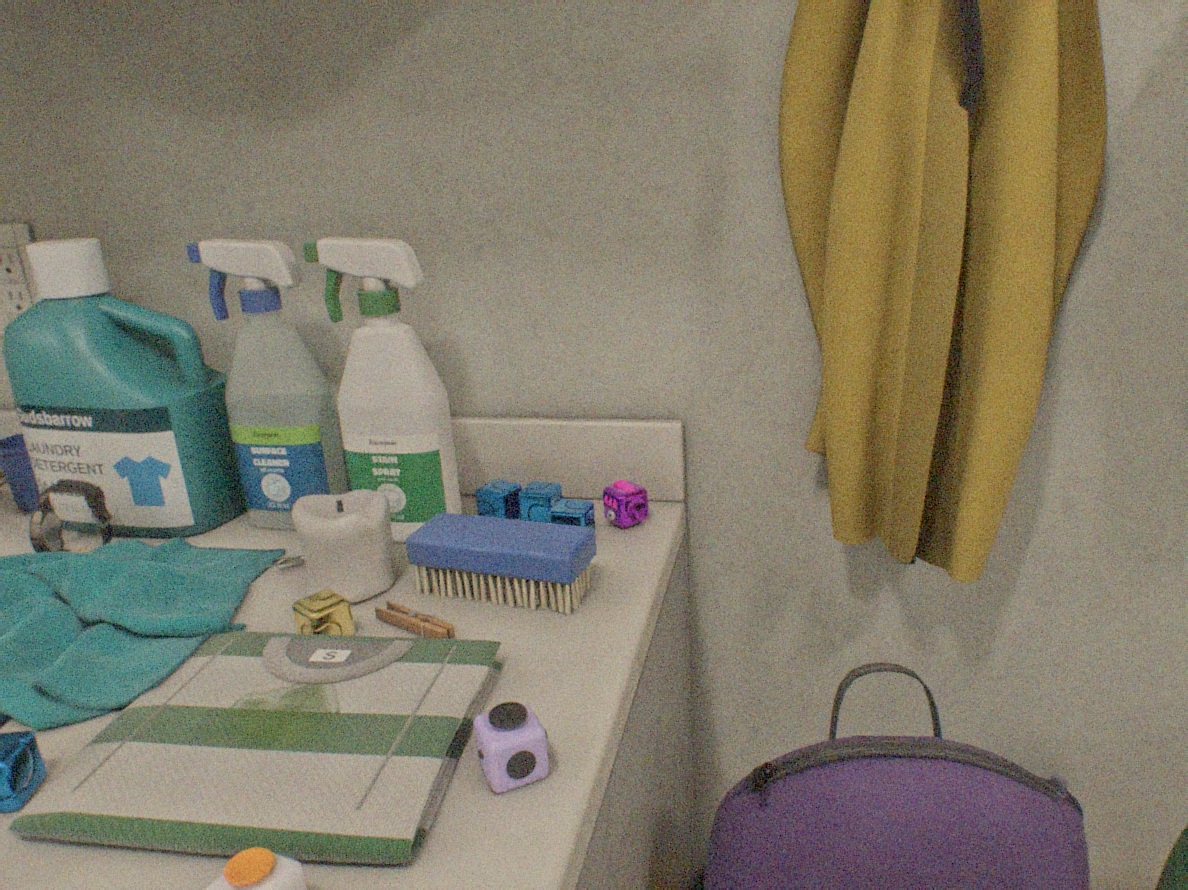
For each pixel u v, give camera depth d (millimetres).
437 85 776
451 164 798
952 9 603
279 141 821
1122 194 703
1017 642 852
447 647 590
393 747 493
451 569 681
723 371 815
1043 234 631
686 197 768
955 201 628
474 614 669
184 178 852
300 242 852
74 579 684
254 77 805
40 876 443
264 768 484
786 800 608
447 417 776
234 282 880
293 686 556
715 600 900
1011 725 884
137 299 908
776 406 817
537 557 650
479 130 783
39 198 890
